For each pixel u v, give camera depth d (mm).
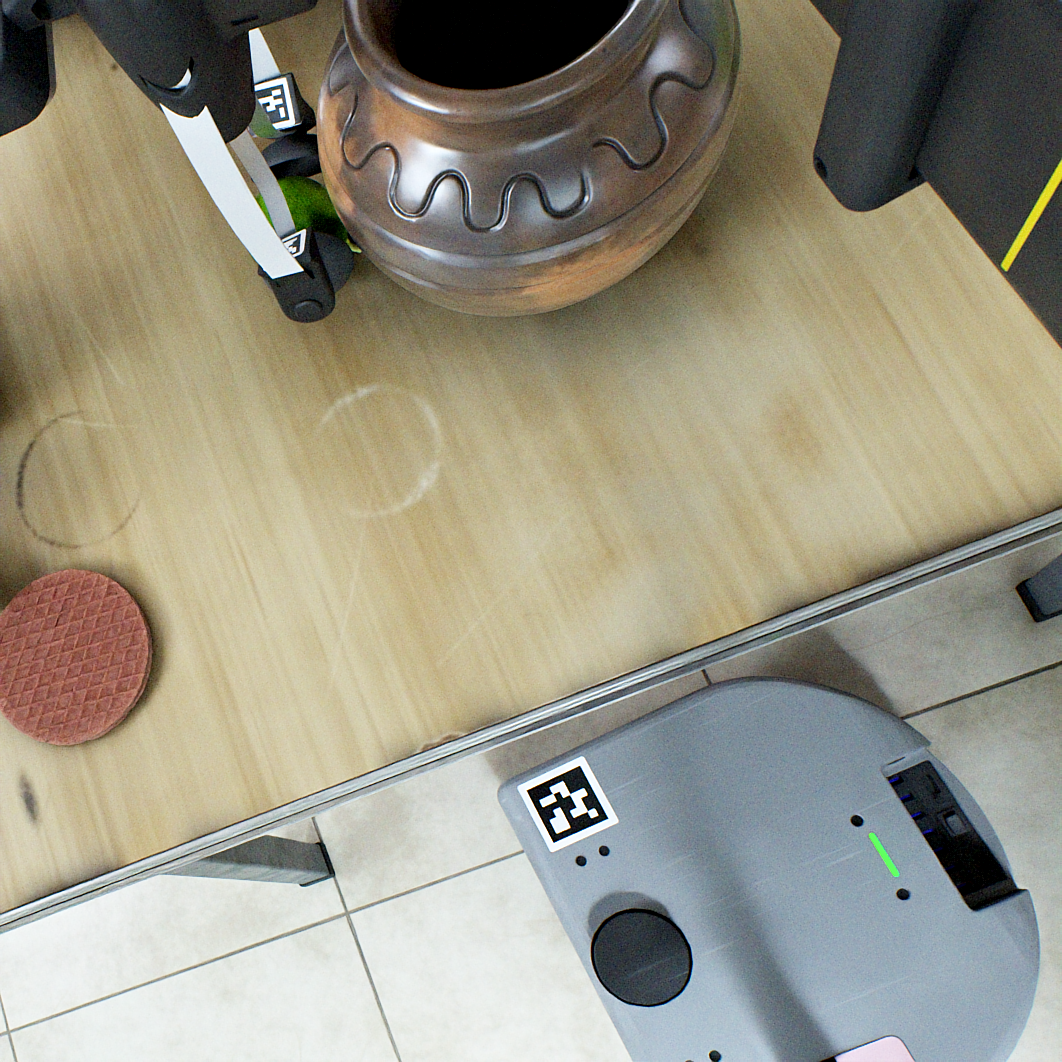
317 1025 1213
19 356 605
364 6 397
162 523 557
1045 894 1014
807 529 455
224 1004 1252
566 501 491
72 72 629
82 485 577
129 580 557
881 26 135
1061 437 431
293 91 490
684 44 391
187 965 1275
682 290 491
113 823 535
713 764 983
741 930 952
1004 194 142
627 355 494
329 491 529
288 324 553
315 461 535
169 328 576
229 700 527
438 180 415
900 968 908
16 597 570
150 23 344
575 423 496
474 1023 1159
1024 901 896
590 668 474
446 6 491
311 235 484
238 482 547
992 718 1053
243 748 520
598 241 414
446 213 418
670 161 401
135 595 554
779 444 465
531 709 480
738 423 472
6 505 590
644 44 384
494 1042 1149
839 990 919
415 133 412
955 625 1078
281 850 1075
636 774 1003
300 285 502
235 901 1270
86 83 625
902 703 1081
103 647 548
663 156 399
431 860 1204
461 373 518
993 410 440
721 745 984
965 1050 883
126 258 594
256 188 574
